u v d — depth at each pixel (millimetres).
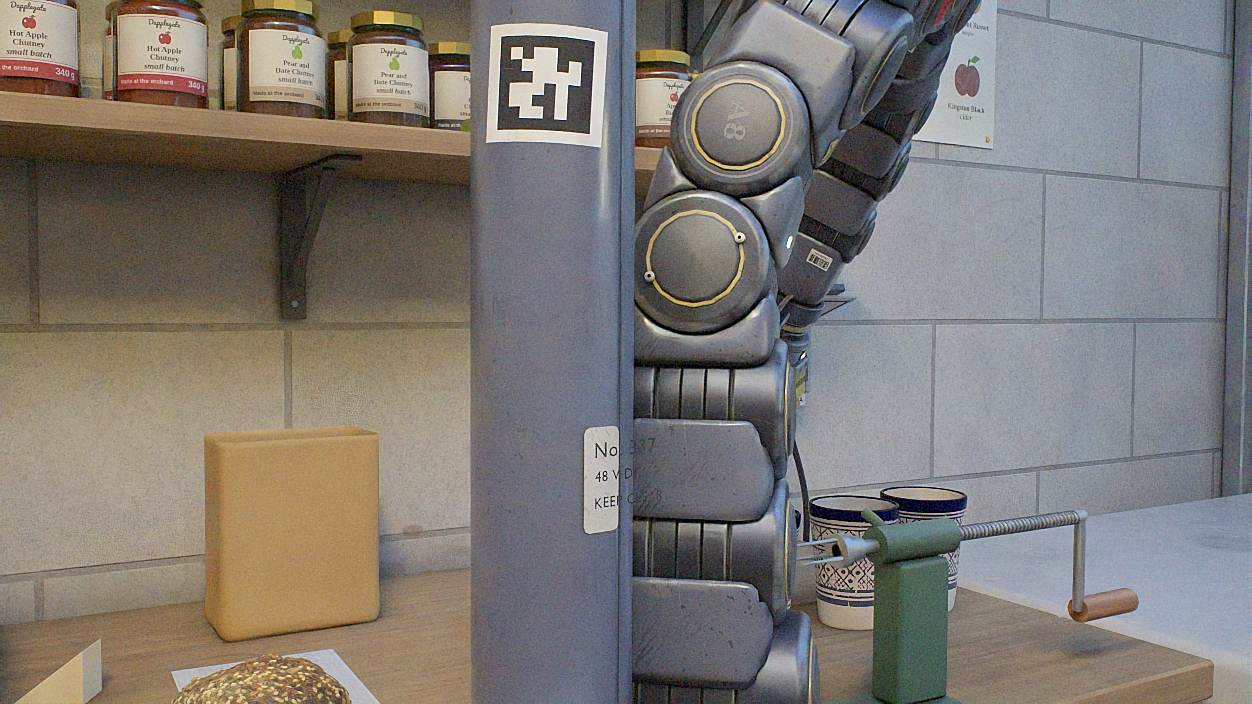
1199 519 1575
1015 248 1659
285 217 1110
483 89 337
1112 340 1782
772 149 436
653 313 437
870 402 1525
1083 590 883
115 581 1051
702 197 439
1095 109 1739
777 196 439
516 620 336
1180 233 1861
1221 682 971
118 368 1045
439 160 990
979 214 1618
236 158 984
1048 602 1138
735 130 437
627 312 346
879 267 1524
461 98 1085
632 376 353
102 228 1034
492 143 335
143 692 833
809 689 429
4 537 1003
